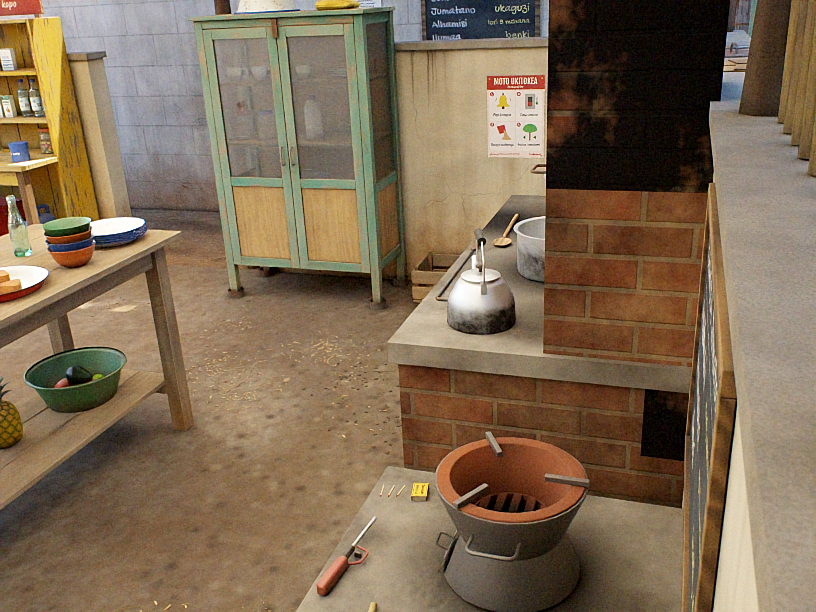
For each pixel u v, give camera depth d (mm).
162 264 2923
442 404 2140
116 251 2732
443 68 4158
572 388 1999
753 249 747
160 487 2790
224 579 2328
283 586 2288
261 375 3586
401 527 1784
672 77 1663
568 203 1831
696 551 1087
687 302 1826
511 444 1669
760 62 1425
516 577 1507
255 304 4431
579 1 1667
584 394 1995
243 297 4545
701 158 1703
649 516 1777
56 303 2458
